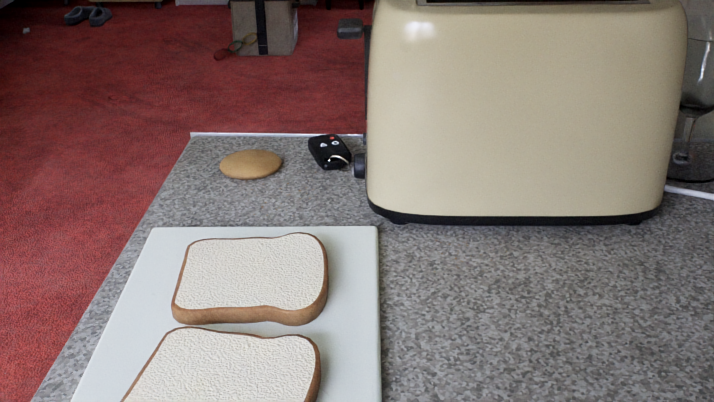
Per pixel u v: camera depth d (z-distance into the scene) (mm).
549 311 571
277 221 695
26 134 3073
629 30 584
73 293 2115
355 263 616
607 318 563
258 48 3835
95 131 3085
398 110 626
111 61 3846
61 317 2021
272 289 565
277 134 862
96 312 581
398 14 599
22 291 2128
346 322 550
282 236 630
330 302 571
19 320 2014
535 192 649
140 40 4144
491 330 553
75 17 4410
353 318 554
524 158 634
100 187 2661
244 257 603
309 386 475
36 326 1990
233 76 3618
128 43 4102
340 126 3080
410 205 665
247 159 791
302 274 581
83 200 2581
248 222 694
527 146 628
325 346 528
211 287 569
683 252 637
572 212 657
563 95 606
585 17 582
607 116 614
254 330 544
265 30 3787
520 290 595
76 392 493
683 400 488
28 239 2369
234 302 552
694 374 509
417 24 592
